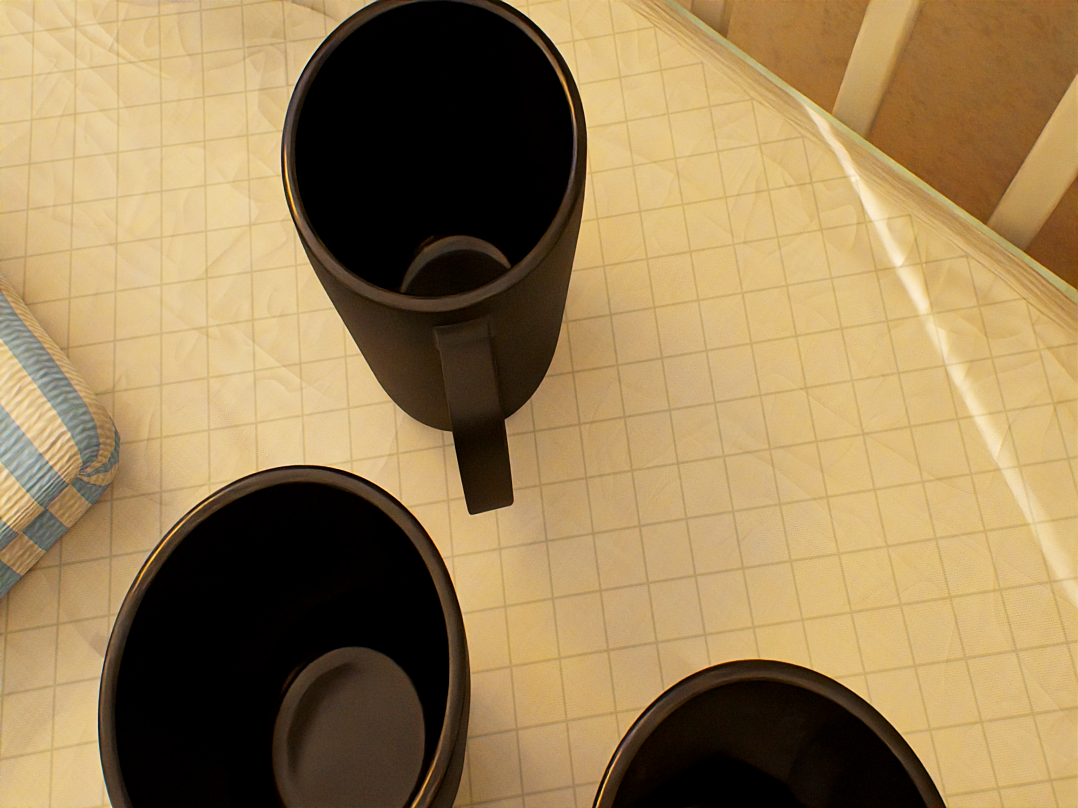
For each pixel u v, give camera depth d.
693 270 0.438
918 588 0.399
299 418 0.423
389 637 0.384
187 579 0.307
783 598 0.399
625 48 0.471
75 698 0.390
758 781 0.354
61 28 0.481
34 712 0.389
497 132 0.391
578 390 0.424
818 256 0.439
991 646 0.392
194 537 0.299
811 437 0.417
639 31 0.474
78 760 0.384
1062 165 0.424
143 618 0.294
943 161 0.669
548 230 0.323
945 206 0.452
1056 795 0.375
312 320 0.435
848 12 0.641
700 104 0.462
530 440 0.419
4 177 0.459
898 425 0.418
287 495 0.305
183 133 0.465
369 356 0.372
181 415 0.424
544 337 0.375
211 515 0.298
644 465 0.415
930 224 0.443
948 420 0.418
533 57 0.350
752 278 0.437
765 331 0.430
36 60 0.476
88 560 0.407
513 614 0.398
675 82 0.466
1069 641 0.391
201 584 0.314
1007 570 0.400
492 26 0.353
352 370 0.428
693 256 0.440
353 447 0.419
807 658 0.392
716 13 0.498
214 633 0.332
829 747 0.302
